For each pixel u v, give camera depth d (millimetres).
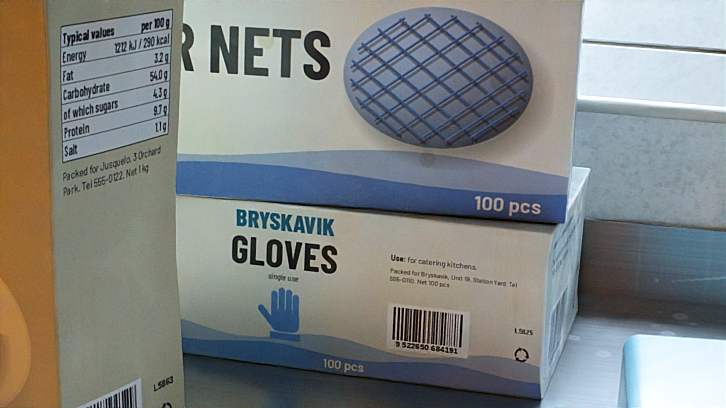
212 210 608
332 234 600
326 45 579
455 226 588
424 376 608
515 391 601
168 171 500
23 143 447
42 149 444
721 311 722
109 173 470
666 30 736
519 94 578
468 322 599
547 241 582
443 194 593
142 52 474
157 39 480
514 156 585
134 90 474
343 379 611
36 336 464
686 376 634
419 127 585
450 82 579
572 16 567
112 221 476
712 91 716
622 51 732
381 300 603
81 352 473
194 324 625
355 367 614
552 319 610
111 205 474
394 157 590
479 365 603
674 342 675
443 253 593
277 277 610
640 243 729
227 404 579
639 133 718
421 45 575
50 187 446
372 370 613
